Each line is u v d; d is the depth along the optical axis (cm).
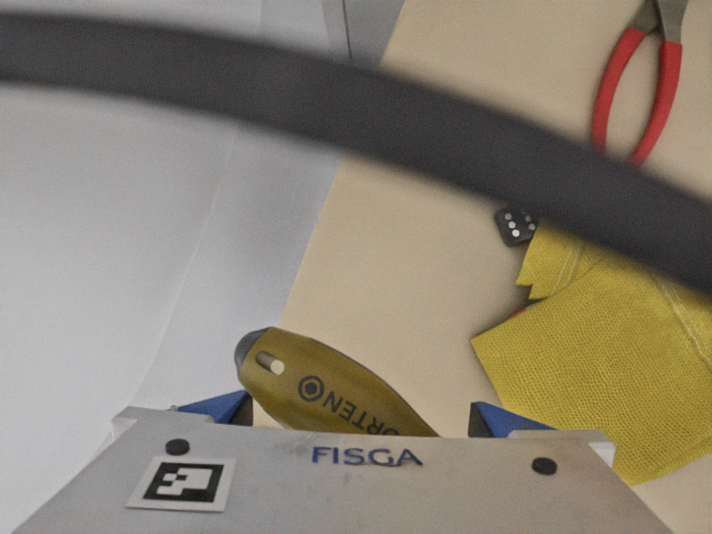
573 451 10.6
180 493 8.5
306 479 9.4
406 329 26.3
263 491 8.9
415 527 7.8
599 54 28.7
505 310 26.0
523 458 10.4
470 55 29.5
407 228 27.5
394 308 26.6
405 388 25.6
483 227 27.1
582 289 23.3
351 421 15.4
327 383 15.9
